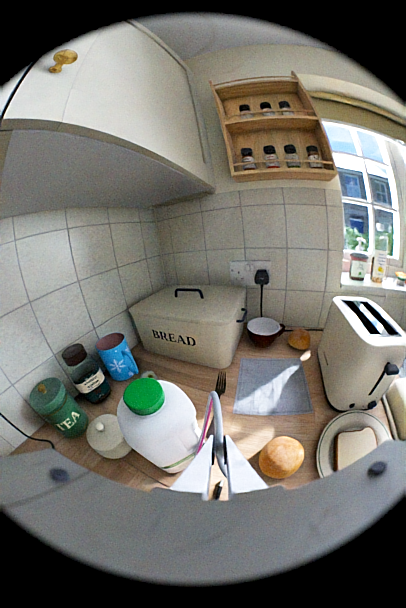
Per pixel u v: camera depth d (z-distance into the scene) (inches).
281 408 11.02
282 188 16.07
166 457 5.62
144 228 23.58
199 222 22.89
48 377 11.01
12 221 7.03
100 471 6.34
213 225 22.20
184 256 26.22
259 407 11.75
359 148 9.91
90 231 15.40
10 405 6.13
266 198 17.54
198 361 18.21
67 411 8.79
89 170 7.22
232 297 19.54
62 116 2.01
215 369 17.41
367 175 11.96
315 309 19.97
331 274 17.20
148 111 6.10
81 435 9.20
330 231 15.26
